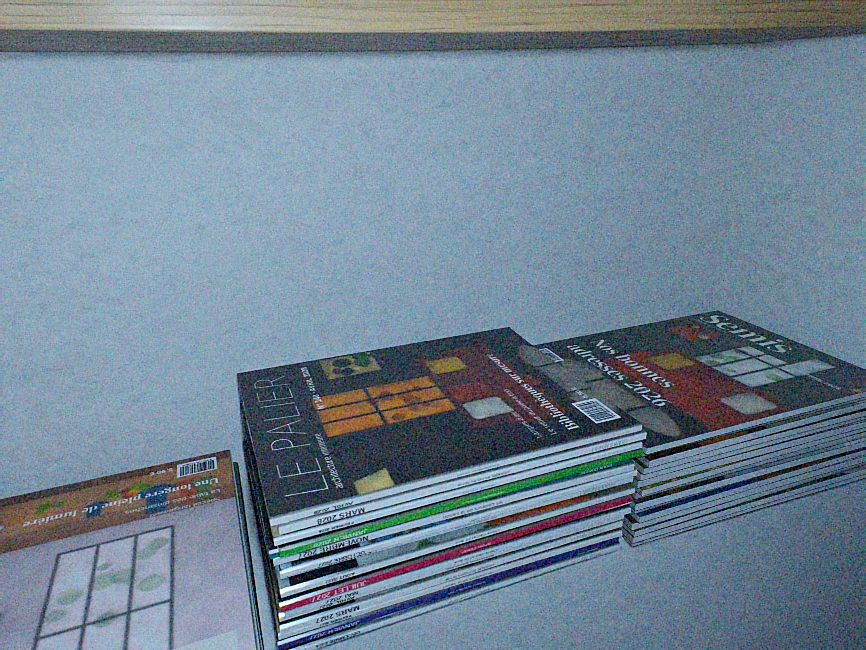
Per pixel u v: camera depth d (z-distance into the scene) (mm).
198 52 492
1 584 450
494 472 433
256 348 589
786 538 633
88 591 440
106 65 474
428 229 612
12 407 530
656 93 653
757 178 696
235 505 522
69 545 485
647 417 530
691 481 524
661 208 706
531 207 645
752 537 612
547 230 661
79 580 450
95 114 482
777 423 542
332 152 554
